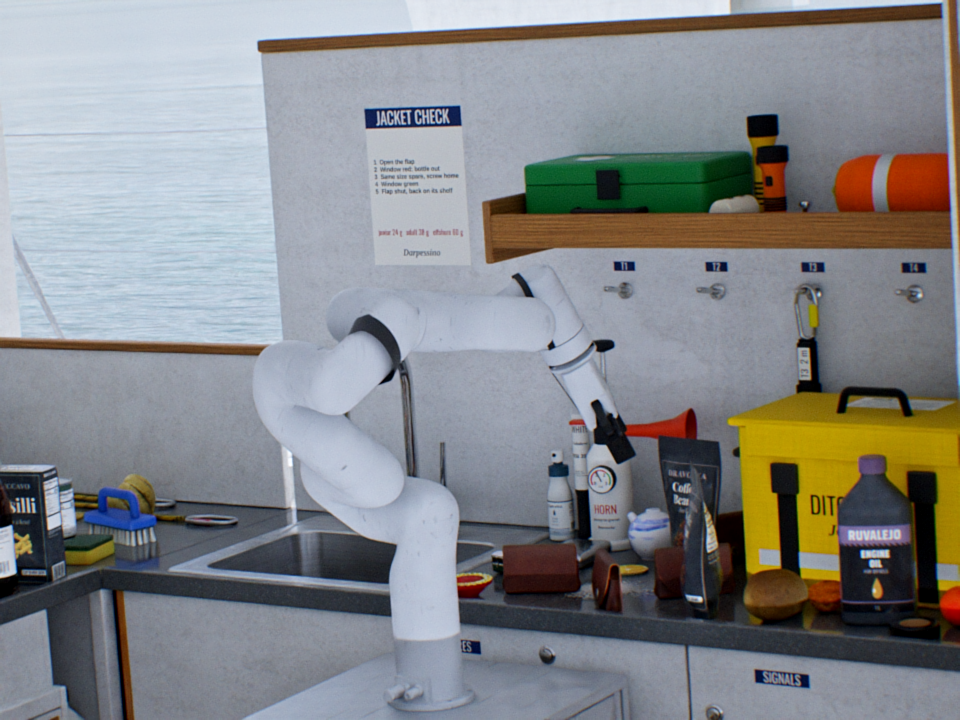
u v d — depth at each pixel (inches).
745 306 172.20
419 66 183.69
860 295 167.51
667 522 170.94
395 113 185.37
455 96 182.39
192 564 179.81
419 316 147.70
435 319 148.34
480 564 173.73
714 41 170.65
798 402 163.63
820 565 158.07
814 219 158.01
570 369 154.84
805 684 150.12
